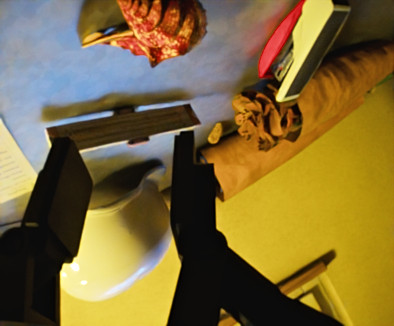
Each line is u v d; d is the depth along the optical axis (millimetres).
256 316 84
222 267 88
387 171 762
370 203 738
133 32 202
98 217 430
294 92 364
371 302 668
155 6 182
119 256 428
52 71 240
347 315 665
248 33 327
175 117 375
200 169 118
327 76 428
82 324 654
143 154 485
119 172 502
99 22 220
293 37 325
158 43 203
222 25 294
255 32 331
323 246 708
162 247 483
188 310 81
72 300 669
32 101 258
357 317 659
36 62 222
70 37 219
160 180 562
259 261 699
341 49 484
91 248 418
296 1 310
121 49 259
